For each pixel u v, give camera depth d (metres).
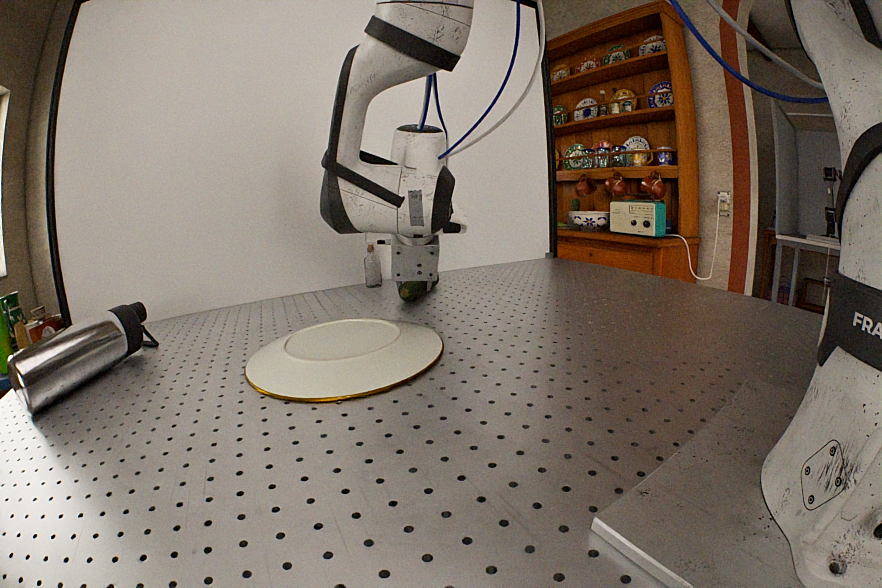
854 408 0.096
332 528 0.188
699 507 0.163
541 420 0.298
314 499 0.213
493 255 1.078
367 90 0.355
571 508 0.198
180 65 0.545
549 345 0.459
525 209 1.098
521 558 0.165
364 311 0.654
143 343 0.496
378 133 0.831
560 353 0.433
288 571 0.152
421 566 0.164
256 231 0.747
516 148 1.034
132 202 0.577
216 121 0.635
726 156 1.256
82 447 0.215
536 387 0.356
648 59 1.288
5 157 0.687
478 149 0.974
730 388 0.304
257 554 0.160
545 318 0.567
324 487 0.225
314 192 0.793
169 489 0.198
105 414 0.279
